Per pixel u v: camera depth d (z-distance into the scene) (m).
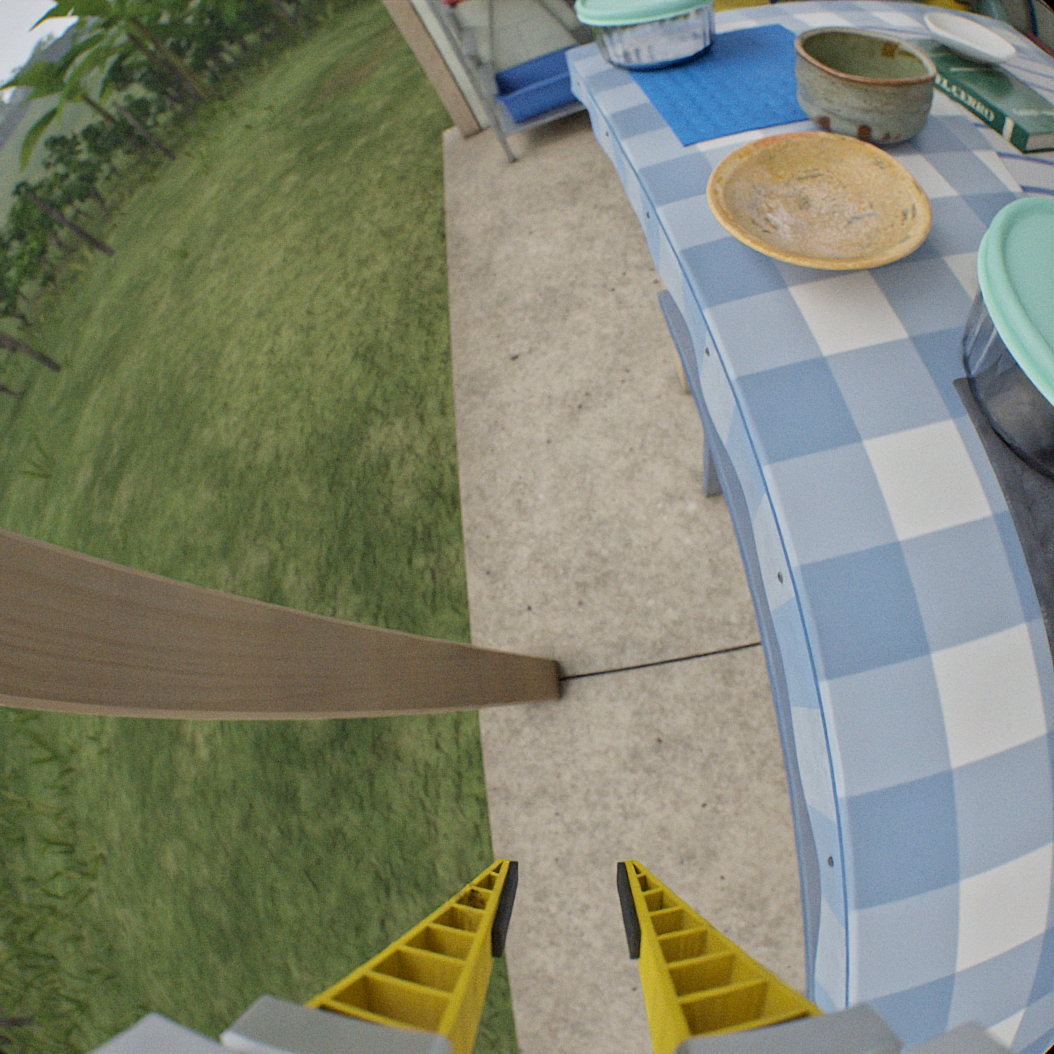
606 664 0.976
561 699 0.988
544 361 1.264
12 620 0.171
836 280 0.264
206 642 0.287
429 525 1.242
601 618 1.010
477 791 0.990
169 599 0.268
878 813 0.179
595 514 1.084
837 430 0.241
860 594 0.214
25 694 0.168
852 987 0.151
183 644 0.270
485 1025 0.797
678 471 1.040
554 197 1.472
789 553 0.236
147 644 0.246
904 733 0.186
